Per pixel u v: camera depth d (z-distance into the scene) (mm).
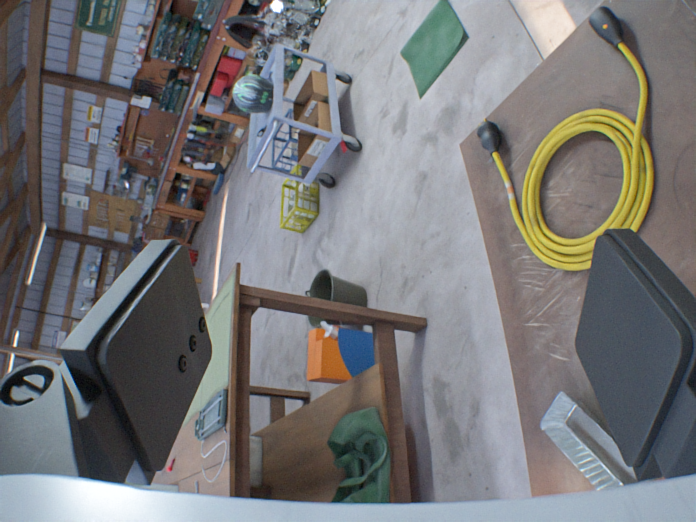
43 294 8605
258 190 5159
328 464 2057
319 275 2653
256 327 4257
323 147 3048
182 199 7908
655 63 457
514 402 1554
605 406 84
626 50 479
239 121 6443
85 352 64
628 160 470
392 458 1718
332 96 3115
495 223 672
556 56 607
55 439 51
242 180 6010
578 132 551
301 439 2354
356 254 2815
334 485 1972
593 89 541
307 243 3541
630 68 490
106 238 9777
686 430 58
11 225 7371
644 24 473
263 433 2852
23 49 5485
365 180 2900
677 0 427
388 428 1773
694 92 410
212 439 1607
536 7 1777
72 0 5022
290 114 3731
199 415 1771
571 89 575
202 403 1829
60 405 56
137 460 75
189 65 5583
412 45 2615
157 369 82
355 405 1959
